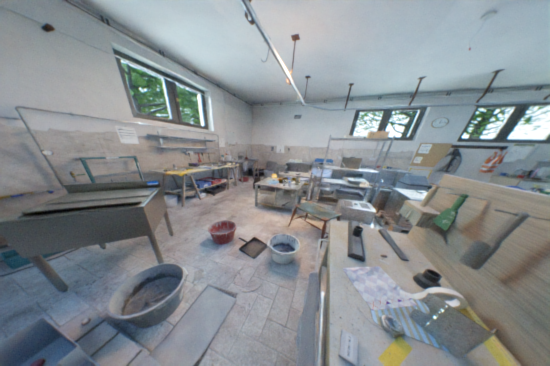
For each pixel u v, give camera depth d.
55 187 1.607
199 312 0.913
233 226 1.703
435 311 0.376
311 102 4.129
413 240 0.794
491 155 3.298
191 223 1.952
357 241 0.732
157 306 0.758
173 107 2.678
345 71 2.562
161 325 0.847
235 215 2.235
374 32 1.702
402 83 2.897
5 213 1.380
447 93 3.157
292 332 0.843
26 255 0.833
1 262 1.217
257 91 3.670
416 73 2.520
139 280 0.949
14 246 0.797
